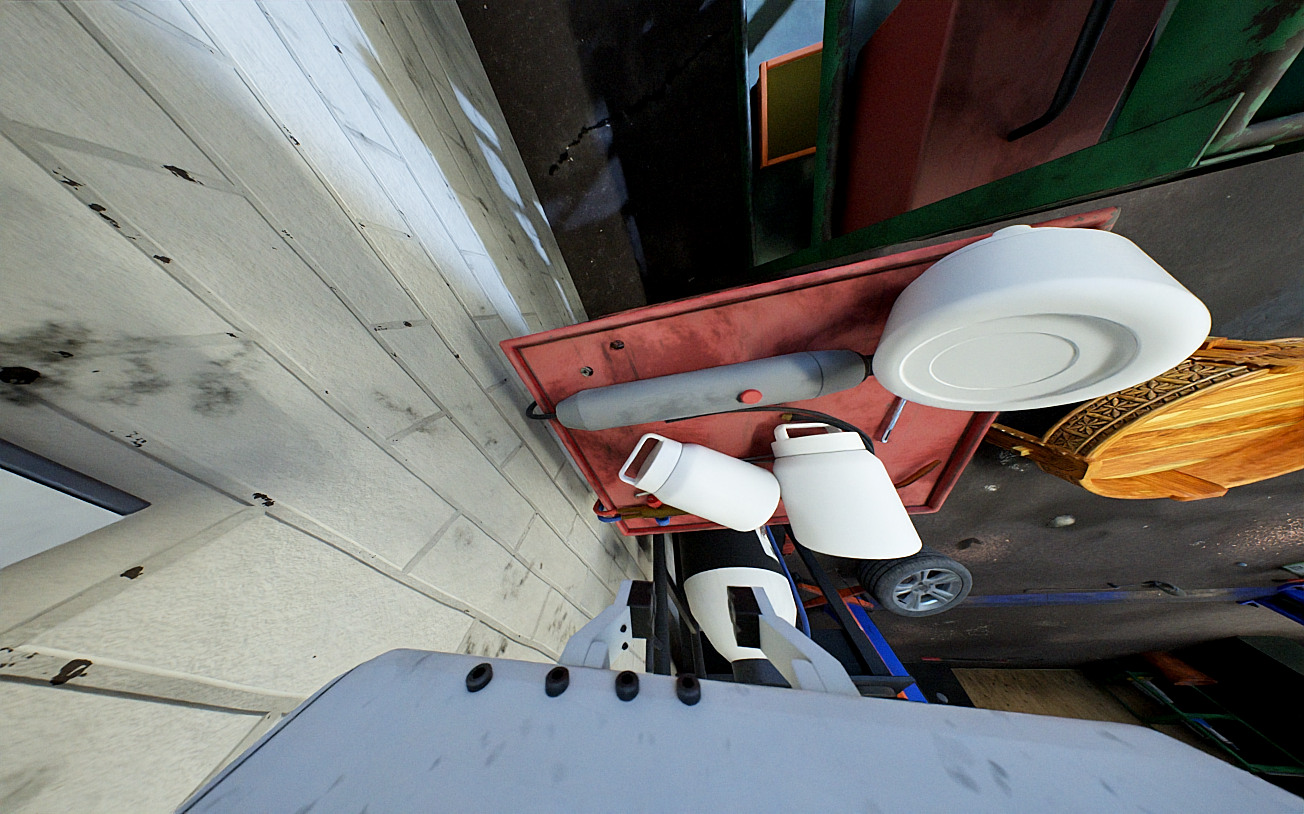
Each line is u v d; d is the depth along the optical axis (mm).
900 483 362
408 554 211
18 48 116
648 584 113
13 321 102
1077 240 132
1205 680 2619
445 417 276
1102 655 3037
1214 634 2517
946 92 254
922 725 55
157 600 114
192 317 142
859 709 59
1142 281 100
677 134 671
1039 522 1580
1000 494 1444
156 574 116
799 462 265
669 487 274
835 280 225
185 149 154
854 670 725
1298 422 900
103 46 137
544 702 63
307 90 228
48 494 81
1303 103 129
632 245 820
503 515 319
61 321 110
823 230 407
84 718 97
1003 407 153
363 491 194
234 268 161
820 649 79
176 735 111
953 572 1612
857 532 224
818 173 386
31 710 90
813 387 229
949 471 351
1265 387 830
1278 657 2362
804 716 58
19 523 77
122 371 120
